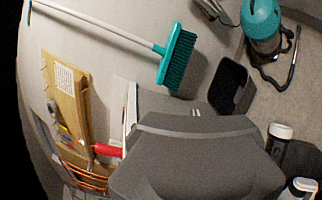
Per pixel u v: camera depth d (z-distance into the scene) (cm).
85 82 33.9
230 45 75.0
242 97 46.6
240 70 61.1
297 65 35.1
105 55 38.0
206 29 59.7
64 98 26.3
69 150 30.6
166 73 47.6
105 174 56.0
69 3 18.7
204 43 62.3
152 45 41.3
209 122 6.5
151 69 51.9
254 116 62.1
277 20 31.6
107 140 50.4
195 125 6.2
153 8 42.5
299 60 33.6
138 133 5.6
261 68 63.2
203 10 51.2
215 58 71.1
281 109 42.8
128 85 46.7
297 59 35.4
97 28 32.2
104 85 41.4
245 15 46.0
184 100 64.2
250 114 65.8
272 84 53.9
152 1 41.2
